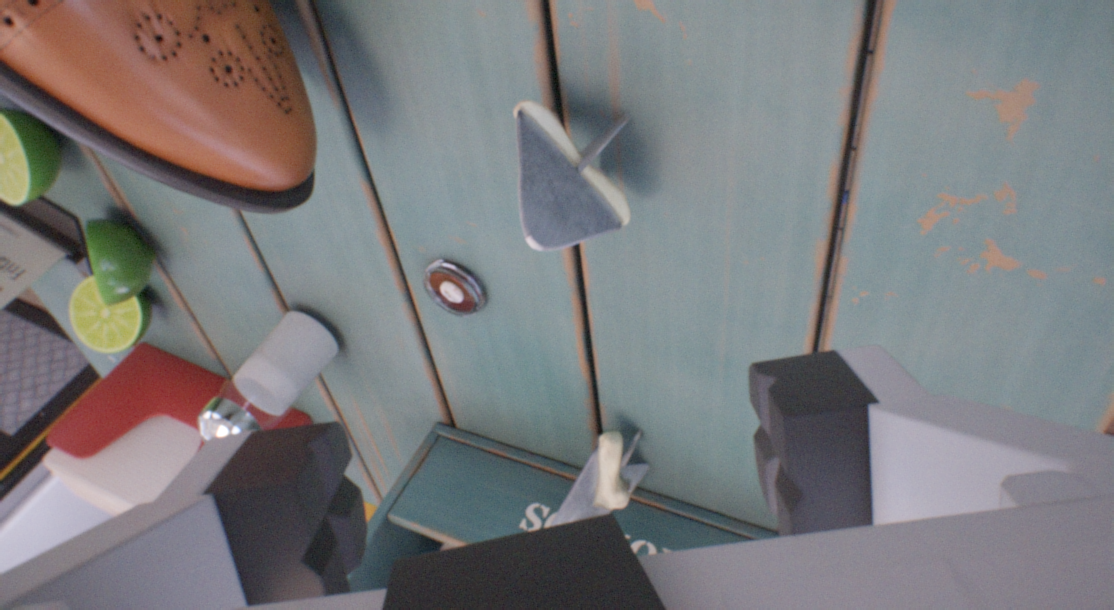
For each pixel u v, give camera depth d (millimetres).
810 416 80
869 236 269
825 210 270
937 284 270
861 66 240
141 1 247
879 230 265
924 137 237
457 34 286
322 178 379
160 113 257
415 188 355
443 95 309
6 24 232
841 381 86
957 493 73
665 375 368
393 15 293
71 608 70
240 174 280
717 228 295
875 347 92
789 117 251
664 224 305
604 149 293
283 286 467
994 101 221
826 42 230
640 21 251
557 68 287
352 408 541
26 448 2665
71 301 547
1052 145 222
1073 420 284
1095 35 200
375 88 323
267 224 429
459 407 474
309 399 562
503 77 290
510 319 391
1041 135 222
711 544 416
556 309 370
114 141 259
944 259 262
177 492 83
